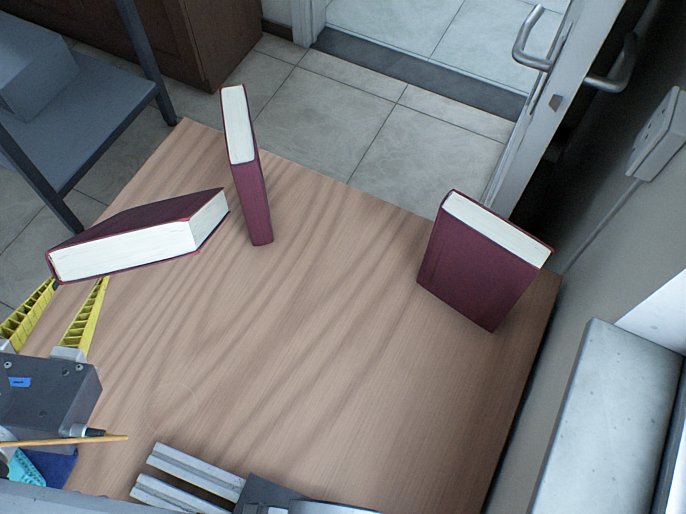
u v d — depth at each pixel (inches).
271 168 38.42
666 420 20.13
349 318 33.01
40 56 65.26
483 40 87.85
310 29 84.90
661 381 20.83
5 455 15.94
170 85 83.17
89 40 86.13
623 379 20.88
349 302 33.52
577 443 19.75
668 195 22.42
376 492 28.37
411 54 86.31
